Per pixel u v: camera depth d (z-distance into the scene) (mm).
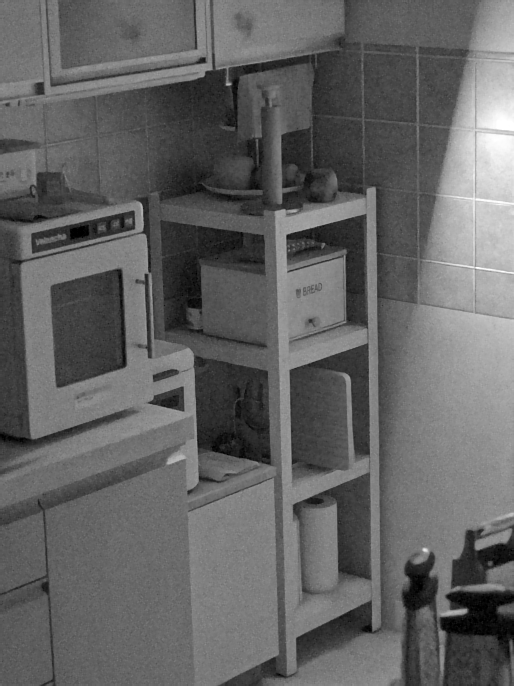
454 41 4354
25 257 3489
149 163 4585
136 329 3736
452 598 2222
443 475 4646
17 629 3508
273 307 4362
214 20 4173
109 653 3706
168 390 4123
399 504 4759
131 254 3695
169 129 4619
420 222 4529
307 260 4501
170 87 4600
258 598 4433
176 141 4643
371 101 4549
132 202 3690
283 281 4355
